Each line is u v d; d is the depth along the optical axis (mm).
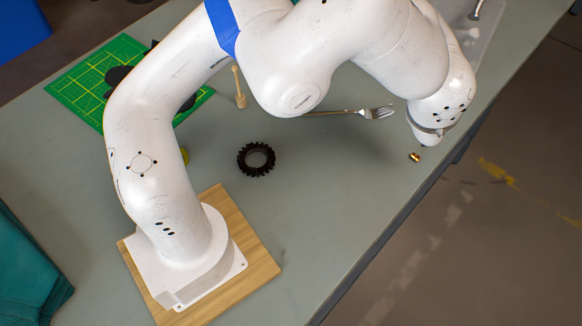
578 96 1897
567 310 1413
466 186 1668
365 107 864
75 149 823
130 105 489
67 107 876
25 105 885
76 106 877
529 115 1846
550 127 1810
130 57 950
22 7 1979
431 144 638
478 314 1412
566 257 1509
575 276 1472
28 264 663
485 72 909
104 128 497
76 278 688
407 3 382
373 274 1490
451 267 1498
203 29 458
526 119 1835
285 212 743
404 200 751
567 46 2064
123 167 452
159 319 637
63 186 780
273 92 385
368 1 348
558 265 1494
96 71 929
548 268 1489
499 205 1621
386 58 400
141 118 483
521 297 1438
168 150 473
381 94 882
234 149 816
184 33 464
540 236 1552
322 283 676
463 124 837
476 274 1483
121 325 648
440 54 443
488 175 1692
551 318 1401
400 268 1499
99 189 775
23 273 658
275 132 836
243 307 659
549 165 1711
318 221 733
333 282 677
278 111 406
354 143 818
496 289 1454
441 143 814
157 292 584
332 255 700
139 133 470
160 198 447
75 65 944
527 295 1441
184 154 802
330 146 815
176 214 481
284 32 375
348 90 889
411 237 1560
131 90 491
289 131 836
